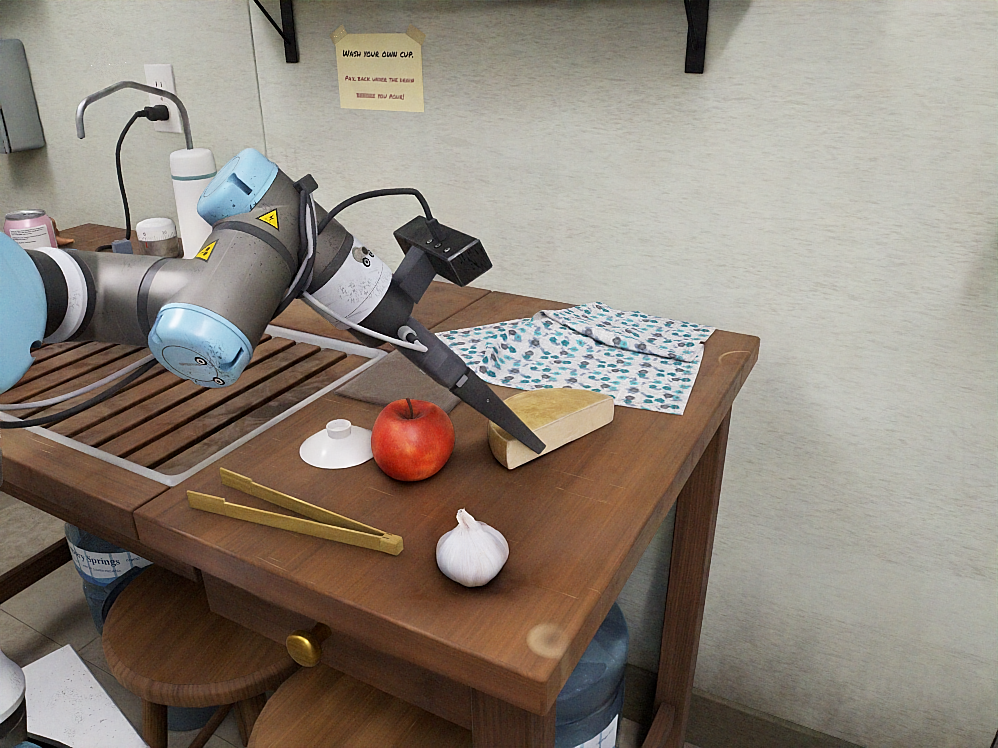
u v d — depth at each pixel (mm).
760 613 1158
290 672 903
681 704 1177
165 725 1006
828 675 1142
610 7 928
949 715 1070
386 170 1175
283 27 1156
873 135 846
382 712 806
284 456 715
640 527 615
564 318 961
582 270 1082
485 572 532
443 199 1146
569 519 624
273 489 666
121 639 926
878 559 1034
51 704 600
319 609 558
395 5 1062
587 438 741
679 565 1079
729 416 997
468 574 530
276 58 1192
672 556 1079
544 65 995
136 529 648
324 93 1175
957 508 957
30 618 1588
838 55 832
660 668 1169
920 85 806
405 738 776
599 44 951
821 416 998
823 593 1094
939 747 1097
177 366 500
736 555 1139
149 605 980
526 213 1090
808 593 1105
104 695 610
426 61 1073
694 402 805
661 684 1181
